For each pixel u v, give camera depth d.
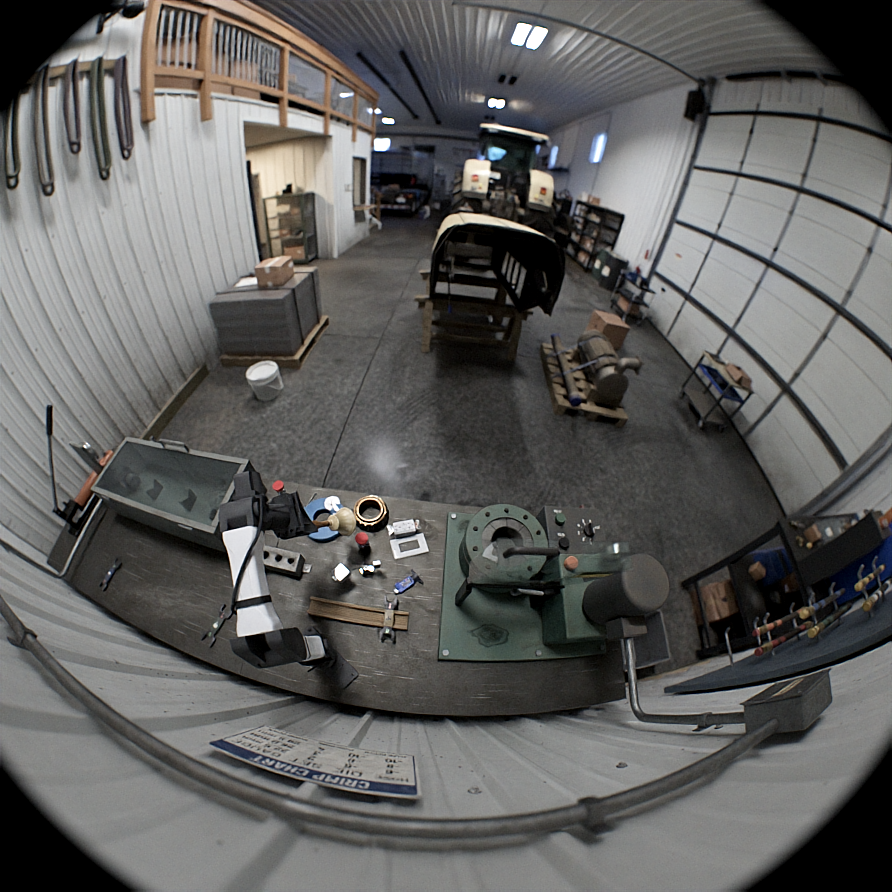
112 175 0.886
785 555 1.297
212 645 0.636
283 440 2.273
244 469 0.867
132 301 1.558
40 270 0.678
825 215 1.129
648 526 2.040
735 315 3.030
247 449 2.169
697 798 0.099
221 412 2.405
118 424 1.649
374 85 6.461
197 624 0.666
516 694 0.666
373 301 4.144
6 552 0.327
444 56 4.129
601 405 3.008
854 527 0.548
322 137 3.779
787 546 0.927
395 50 3.815
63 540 0.667
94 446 1.417
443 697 0.654
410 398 2.746
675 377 3.784
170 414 2.252
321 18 2.031
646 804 0.126
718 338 3.429
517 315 3.133
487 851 0.105
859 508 1.190
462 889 0.058
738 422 3.068
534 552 0.413
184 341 2.301
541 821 0.114
